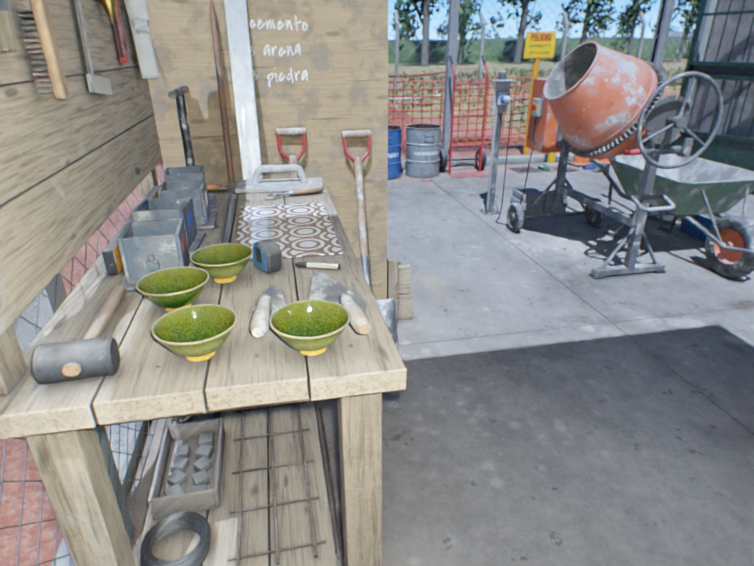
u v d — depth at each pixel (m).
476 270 3.280
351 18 2.007
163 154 2.083
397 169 5.541
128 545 0.974
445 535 1.504
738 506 1.590
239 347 0.851
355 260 1.196
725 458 1.775
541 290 3.005
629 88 2.915
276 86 2.058
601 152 3.121
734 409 2.012
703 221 3.720
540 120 3.773
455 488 1.663
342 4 1.981
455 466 1.751
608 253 3.530
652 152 2.833
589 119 3.025
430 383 2.183
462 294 2.964
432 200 4.781
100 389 0.750
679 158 3.816
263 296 0.884
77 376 0.748
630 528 1.521
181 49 1.942
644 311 2.758
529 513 1.572
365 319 0.812
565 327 2.612
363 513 0.973
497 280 3.138
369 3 1.997
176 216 1.207
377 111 2.172
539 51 6.336
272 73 2.035
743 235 2.977
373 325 0.916
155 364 0.808
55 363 0.731
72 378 0.750
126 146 1.366
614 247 3.634
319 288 1.043
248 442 1.491
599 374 2.233
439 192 5.042
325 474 1.714
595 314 2.732
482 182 5.399
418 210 4.493
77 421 0.722
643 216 3.030
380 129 2.206
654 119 2.754
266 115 2.096
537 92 3.781
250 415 1.601
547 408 2.027
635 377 2.211
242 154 2.047
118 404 0.728
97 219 1.099
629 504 1.600
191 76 1.986
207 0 1.892
